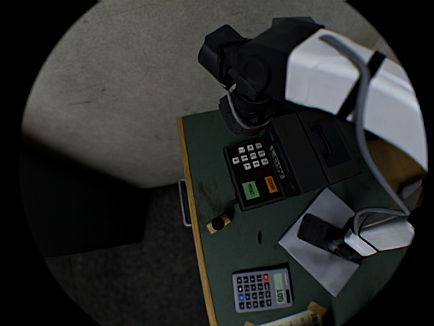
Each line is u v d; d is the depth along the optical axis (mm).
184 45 367
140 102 504
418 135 108
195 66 428
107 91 435
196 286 1246
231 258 463
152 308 1192
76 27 261
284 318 410
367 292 417
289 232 467
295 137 405
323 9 327
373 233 245
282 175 442
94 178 943
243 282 432
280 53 146
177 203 1445
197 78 467
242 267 455
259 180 476
